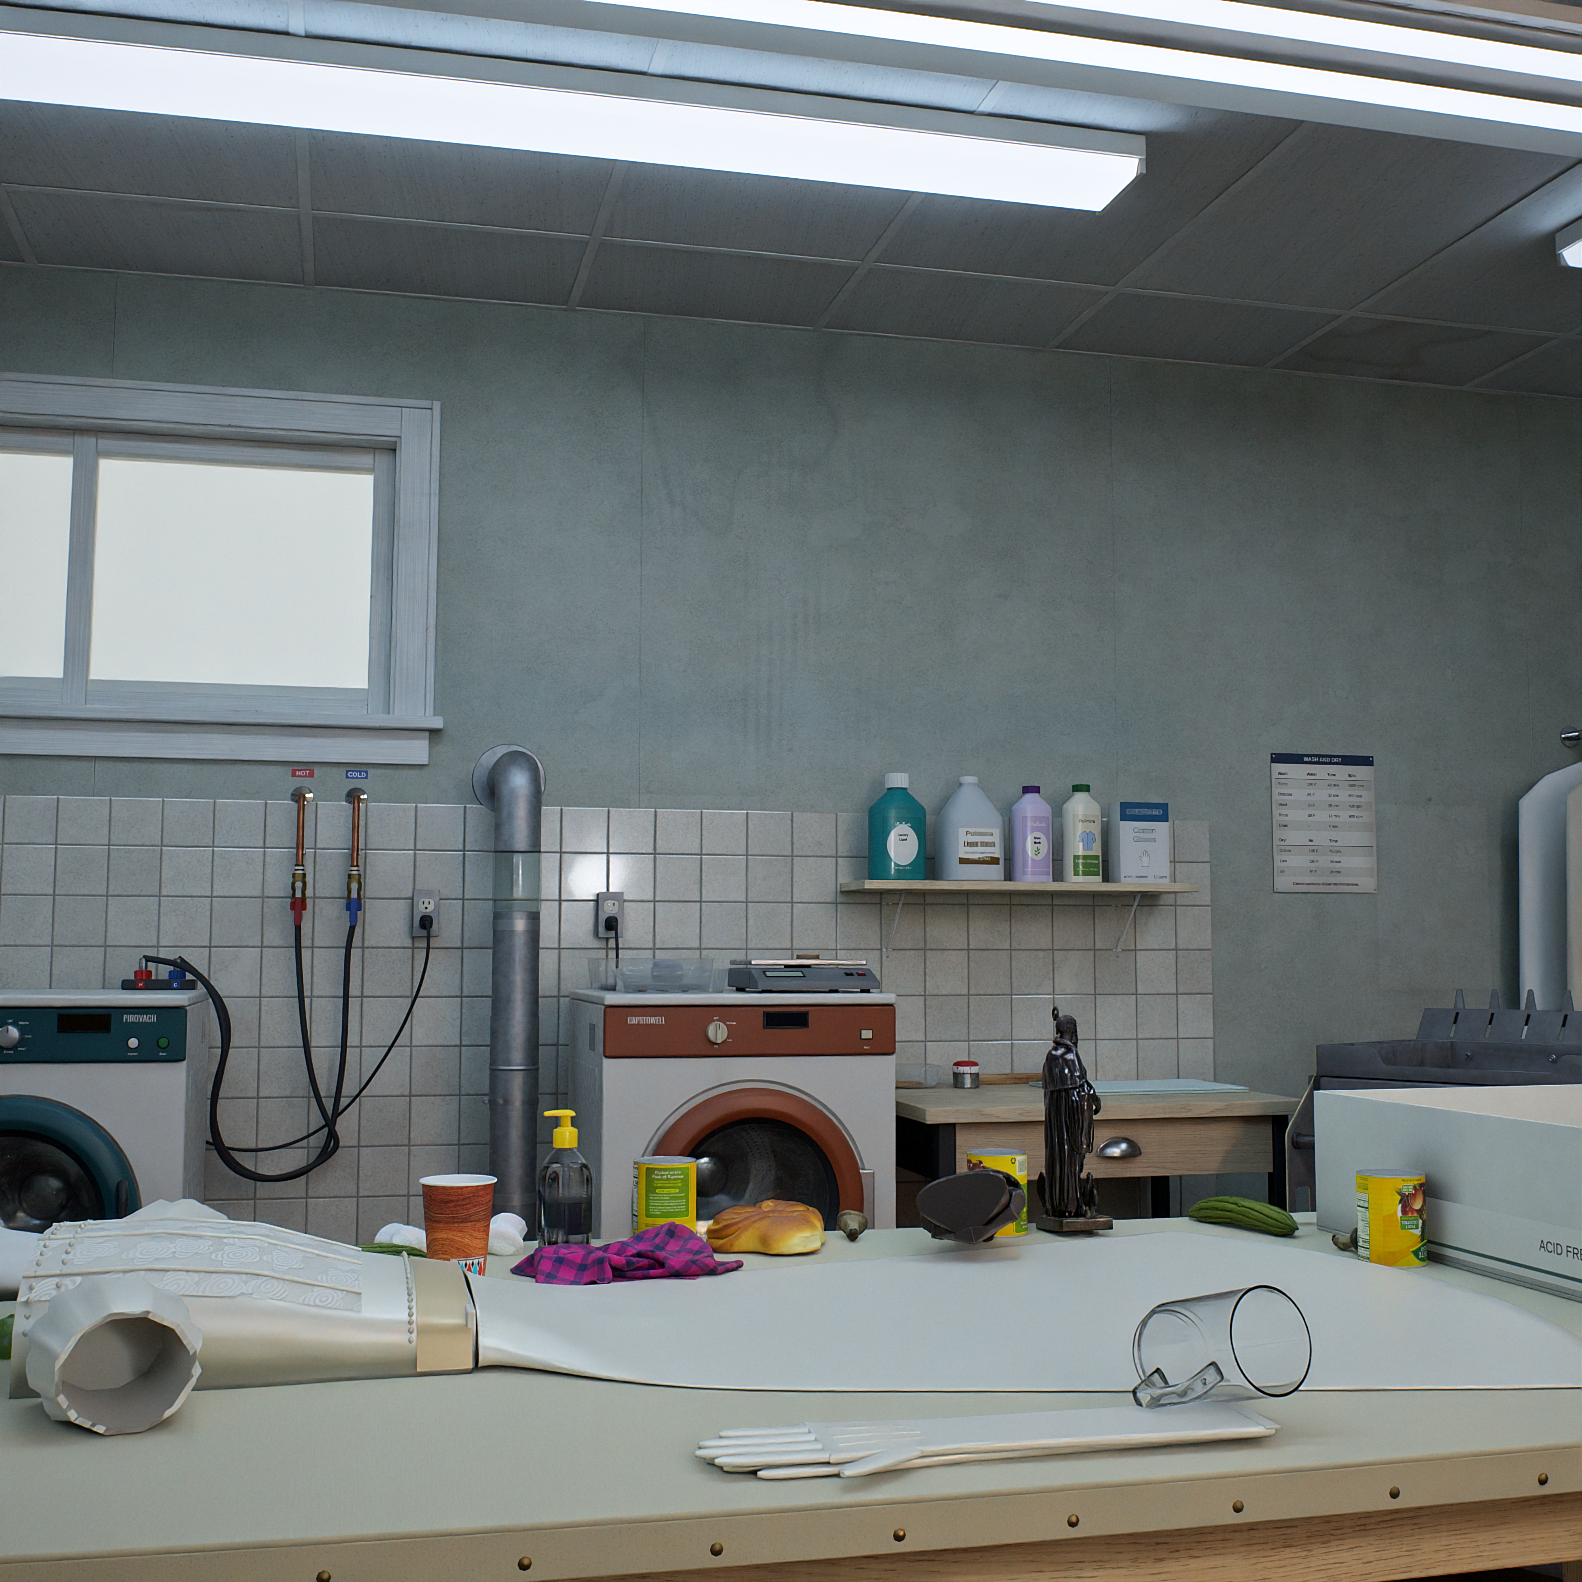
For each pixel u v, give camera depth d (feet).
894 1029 11.989
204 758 13.137
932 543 14.712
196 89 9.976
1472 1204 6.436
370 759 13.421
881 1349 5.137
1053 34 6.397
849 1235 7.136
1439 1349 5.116
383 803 13.441
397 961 13.349
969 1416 4.443
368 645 13.874
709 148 10.746
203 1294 4.757
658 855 13.900
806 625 14.385
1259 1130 12.529
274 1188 12.982
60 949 12.793
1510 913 15.670
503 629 13.801
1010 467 14.944
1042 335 14.757
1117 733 14.939
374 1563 3.514
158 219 12.395
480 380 13.948
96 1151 10.613
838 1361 4.984
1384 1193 6.557
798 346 14.602
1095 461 15.136
